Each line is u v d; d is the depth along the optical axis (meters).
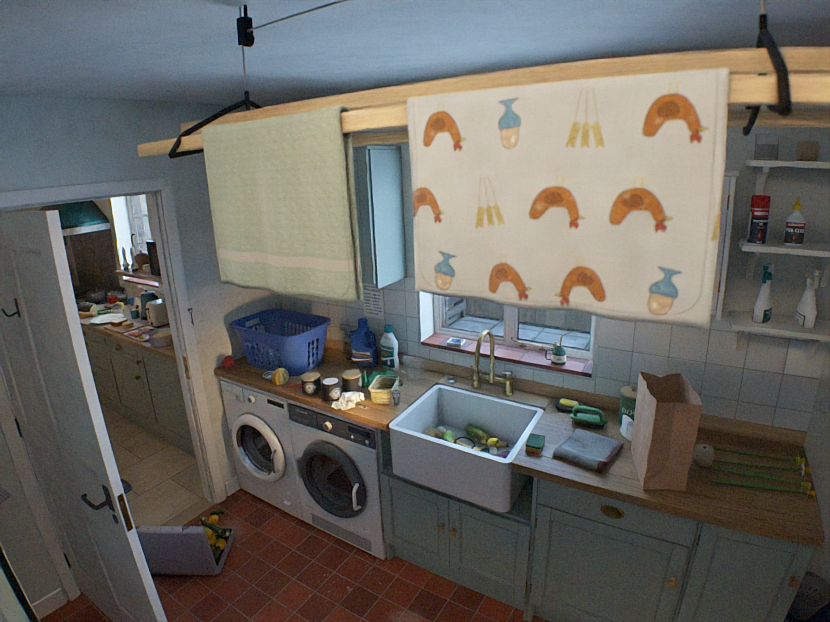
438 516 2.152
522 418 2.269
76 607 2.071
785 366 1.734
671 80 0.509
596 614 1.820
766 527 1.354
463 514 2.066
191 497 2.980
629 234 0.569
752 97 0.473
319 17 1.245
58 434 1.638
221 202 0.980
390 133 1.191
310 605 2.175
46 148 1.927
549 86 0.586
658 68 0.623
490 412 2.359
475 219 0.687
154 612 1.599
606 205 0.578
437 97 0.672
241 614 2.115
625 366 2.092
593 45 1.640
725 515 1.434
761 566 1.420
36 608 1.940
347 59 1.771
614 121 0.552
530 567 1.960
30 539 1.958
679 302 0.565
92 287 4.944
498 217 0.664
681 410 1.516
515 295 0.665
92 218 4.282
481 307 6.329
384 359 2.697
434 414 2.480
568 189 0.608
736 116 0.793
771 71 0.551
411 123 0.702
